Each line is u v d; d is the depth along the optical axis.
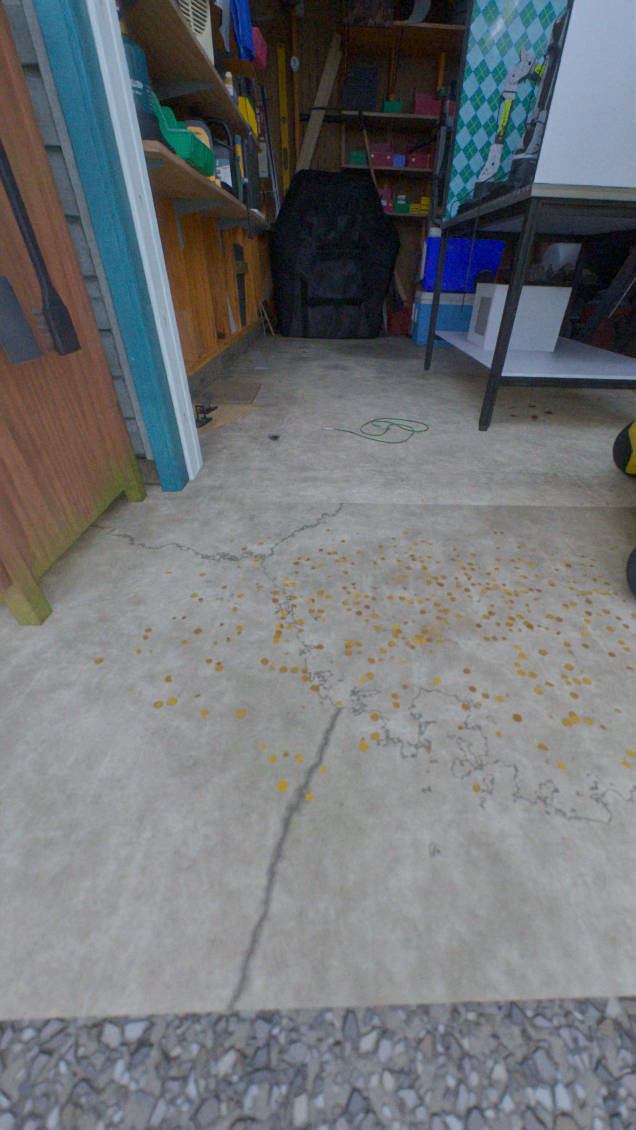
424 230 3.986
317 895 0.436
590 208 1.324
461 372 2.772
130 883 0.439
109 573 0.872
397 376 2.601
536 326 2.038
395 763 0.555
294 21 3.200
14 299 0.626
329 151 3.737
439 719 0.612
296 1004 0.371
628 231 2.052
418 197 3.943
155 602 0.802
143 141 0.994
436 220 3.560
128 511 1.090
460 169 2.237
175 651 0.703
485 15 1.923
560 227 2.067
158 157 1.060
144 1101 0.325
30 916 0.414
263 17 2.933
